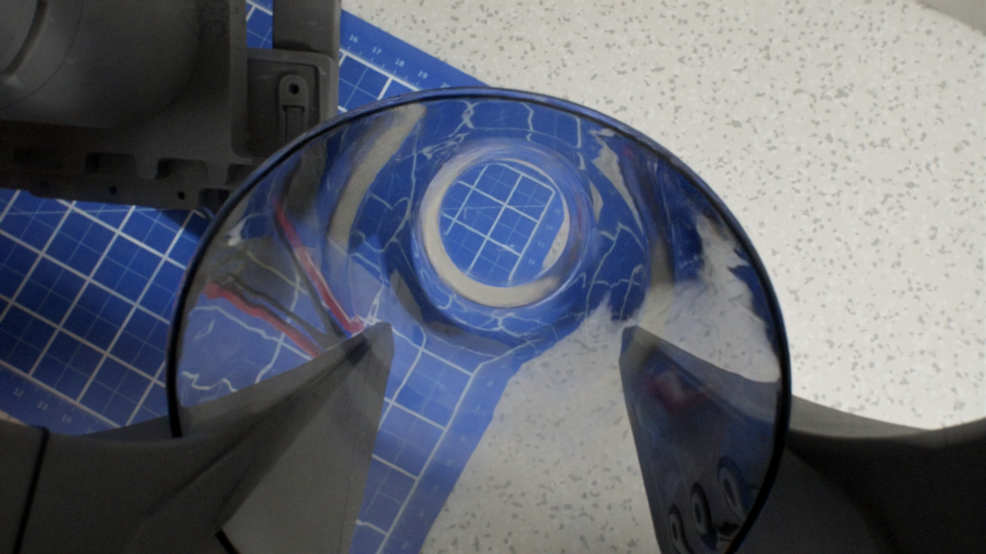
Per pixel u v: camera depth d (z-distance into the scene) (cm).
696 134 29.0
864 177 28.7
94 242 28.6
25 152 17.8
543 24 29.7
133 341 28.1
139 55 14.5
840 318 28.1
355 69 29.2
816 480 5.9
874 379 27.8
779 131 29.0
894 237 28.4
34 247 28.6
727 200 28.7
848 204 28.6
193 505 5.9
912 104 29.0
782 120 29.0
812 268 28.3
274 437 7.8
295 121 18.7
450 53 29.6
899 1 29.5
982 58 29.2
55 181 18.0
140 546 5.1
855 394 27.8
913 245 28.4
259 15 29.6
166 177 17.9
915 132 28.9
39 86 12.6
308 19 18.8
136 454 5.2
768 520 6.9
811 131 29.0
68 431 27.7
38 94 12.8
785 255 28.4
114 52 13.7
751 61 29.3
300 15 18.8
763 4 29.6
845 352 27.9
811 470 6.1
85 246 28.5
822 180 28.7
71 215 28.7
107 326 28.2
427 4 29.8
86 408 27.8
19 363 28.0
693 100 29.2
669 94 29.2
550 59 29.5
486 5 29.8
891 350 27.9
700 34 29.5
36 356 28.1
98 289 28.3
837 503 5.5
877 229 28.5
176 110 17.1
